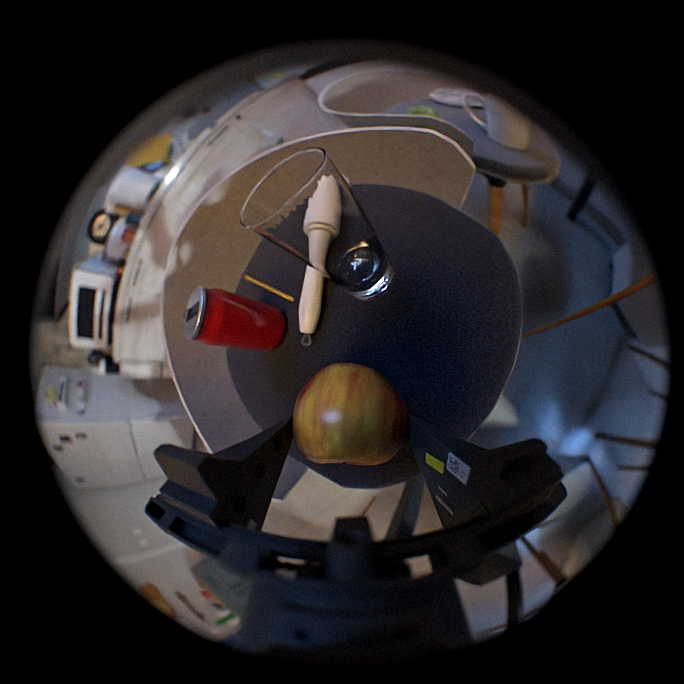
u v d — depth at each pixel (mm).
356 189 222
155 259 594
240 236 289
